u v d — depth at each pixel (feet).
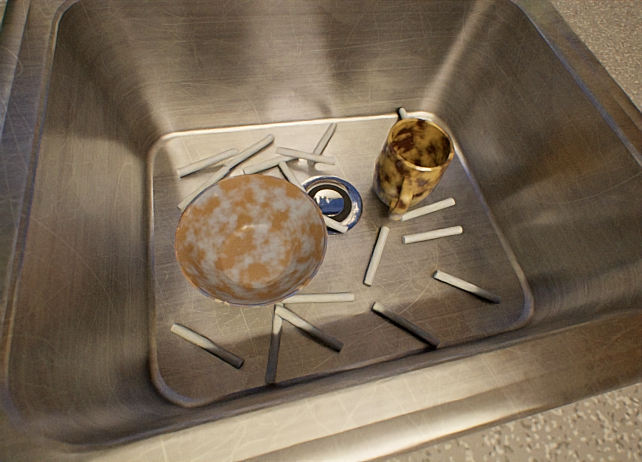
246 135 1.532
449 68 1.517
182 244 1.073
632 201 0.968
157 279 1.201
